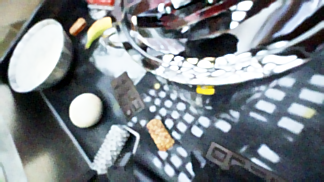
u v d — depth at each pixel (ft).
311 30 0.306
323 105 0.741
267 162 0.763
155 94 1.120
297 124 0.758
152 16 0.530
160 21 0.514
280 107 0.803
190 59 0.410
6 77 1.562
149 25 0.517
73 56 1.503
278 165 0.745
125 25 0.529
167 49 0.453
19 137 1.014
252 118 0.838
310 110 0.754
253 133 0.818
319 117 0.735
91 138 1.244
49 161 0.988
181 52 0.432
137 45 0.499
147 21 0.526
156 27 0.507
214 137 0.888
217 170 0.345
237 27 0.404
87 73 1.480
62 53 1.327
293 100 0.790
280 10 0.367
